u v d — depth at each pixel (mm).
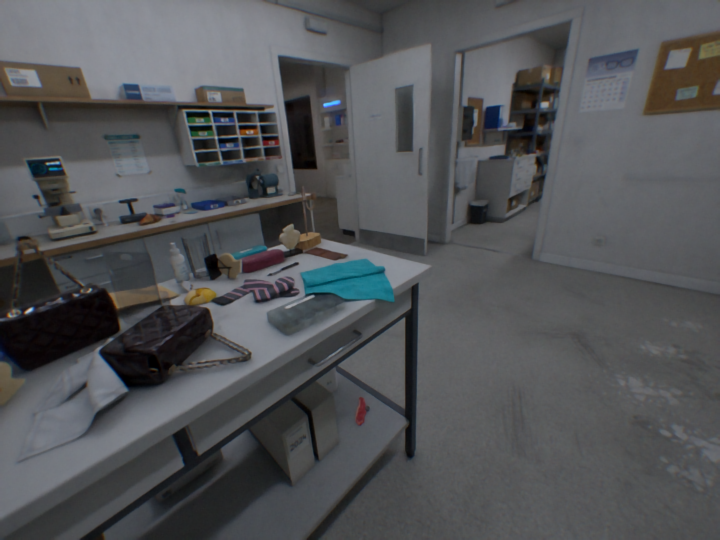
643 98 2331
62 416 513
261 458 1136
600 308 2299
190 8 2286
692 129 2209
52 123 1915
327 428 1097
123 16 2037
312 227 2811
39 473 424
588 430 1388
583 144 2664
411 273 963
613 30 2332
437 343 2049
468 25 3002
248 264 1050
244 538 905
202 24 2361
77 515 461
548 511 1106
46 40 1823
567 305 2370
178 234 2001
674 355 1789
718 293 2359
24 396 569
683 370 1678
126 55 2090
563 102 2663
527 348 1938
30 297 1981
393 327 2260
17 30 1738
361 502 1178
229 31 2505
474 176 4273
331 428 1115
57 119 1926
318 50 3119
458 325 2225
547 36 5008
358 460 1103
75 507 457
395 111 3237
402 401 1617
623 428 1385
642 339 1940
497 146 4962
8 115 1783
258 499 1004
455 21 3071
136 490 516
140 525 957
